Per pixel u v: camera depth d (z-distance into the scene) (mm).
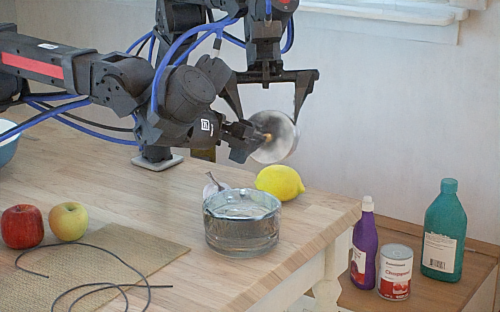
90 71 1004
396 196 2125
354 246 1768
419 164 2055
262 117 1157
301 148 2260
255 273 1252
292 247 1338
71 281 1223
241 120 1058
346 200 1528
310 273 1484
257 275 1246
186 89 940
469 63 1894
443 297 1747
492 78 1872
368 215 1728
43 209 1490
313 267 1490
